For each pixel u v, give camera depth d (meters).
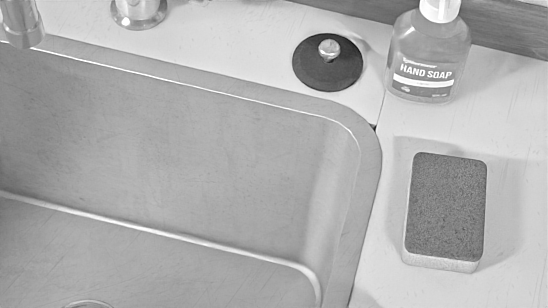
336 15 1.026
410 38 0.901
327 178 1.021
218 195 1.094
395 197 0.908
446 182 0.887
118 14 0.985
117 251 1.156
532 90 0.998
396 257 0.873
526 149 0.955
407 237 0.851
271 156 1.016
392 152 0.936
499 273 0.875
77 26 0.981
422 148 0.943
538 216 0.913
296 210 1.085
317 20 1.020
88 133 1.052
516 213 0.912
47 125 1.056
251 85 0.961
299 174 1.031
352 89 0.974
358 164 0.932
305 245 1.136
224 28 1.000
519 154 0.951
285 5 1.027
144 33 0.986
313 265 1.156
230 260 1.165
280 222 1.111
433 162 0.898
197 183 1.084
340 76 0.972
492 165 0.940
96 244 1.158
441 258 0.852
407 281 0.861
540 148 0.958
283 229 1.121
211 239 1.171
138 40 0.980
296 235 1.125
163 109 0.992
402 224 0.893
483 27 0.997
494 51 1.022
